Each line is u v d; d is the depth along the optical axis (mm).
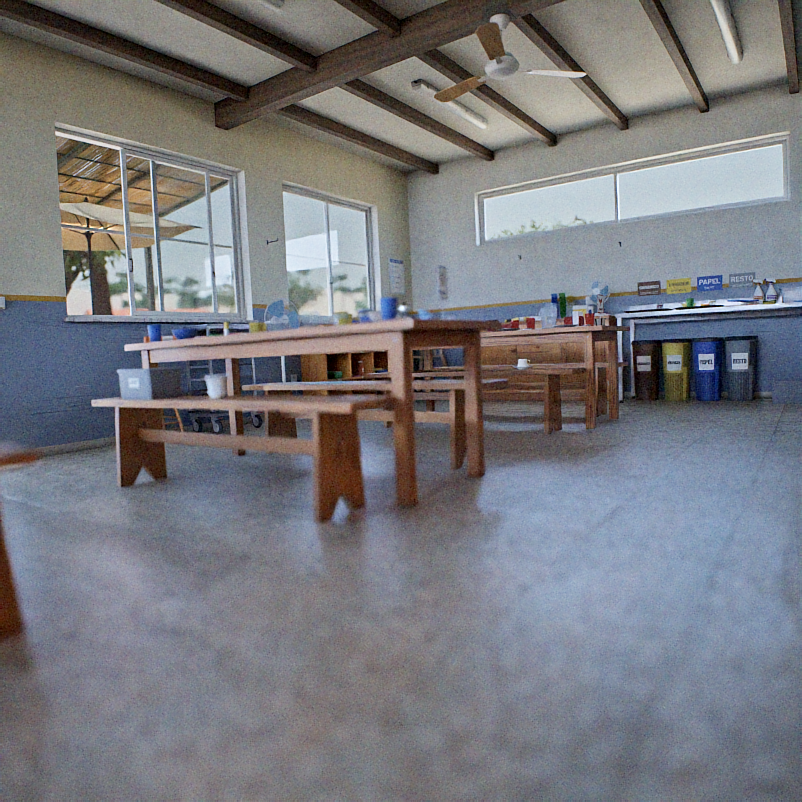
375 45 4315
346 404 2082
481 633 1290
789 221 5505
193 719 1014
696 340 5817
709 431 3915
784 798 753
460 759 884
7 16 3576
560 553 1768
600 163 6470
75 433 4426
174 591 1606
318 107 5642
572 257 6762
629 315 5892
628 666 1119
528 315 7140
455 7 3916
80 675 1171
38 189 4167
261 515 2367
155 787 844
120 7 3782
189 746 940
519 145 6983
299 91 4785
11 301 4041
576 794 796
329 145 6683
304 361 6307
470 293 7558
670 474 2722
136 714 1032
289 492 2753
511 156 7055
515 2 3675
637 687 1046
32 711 1044
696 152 5994
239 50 4473
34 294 4167
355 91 5088
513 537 1942
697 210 6079
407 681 1113
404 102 5630
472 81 4017
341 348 2526
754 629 1224
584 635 1254
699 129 5866
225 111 5312
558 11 4130
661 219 6171
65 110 4301
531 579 1580
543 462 3168
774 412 4705
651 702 998
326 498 2248
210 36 4240
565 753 883
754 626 1237
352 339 2487
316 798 815
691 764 836
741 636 1199
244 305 5863
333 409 2120
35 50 4104
